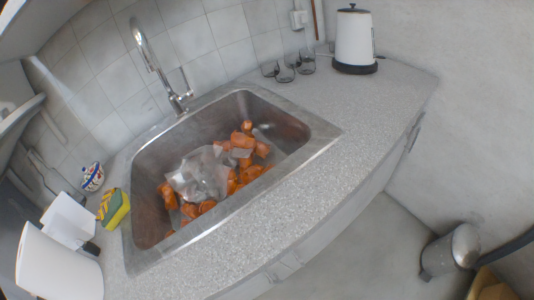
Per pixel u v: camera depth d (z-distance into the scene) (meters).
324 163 0.296
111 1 0.225
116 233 0.258
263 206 0.263
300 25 0.659
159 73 0.421
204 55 0.547
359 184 0.260
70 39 0.189
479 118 0.340
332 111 0.392
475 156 0.406
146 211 0.364
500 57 0.153
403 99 0.379
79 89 0.301
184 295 0.173
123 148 0.510
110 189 0.351
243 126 0.573
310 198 0.257
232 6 0.487
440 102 0.487
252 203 0.269
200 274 0.197
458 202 0.552
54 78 0.203
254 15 0.553
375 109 0.370
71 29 0.173
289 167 0.302
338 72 0.539
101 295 0.141
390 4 0.420
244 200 0.272
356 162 0.283
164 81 0.444
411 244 0.791
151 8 0.333
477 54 0.239
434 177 0.669
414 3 0.336
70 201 0.223
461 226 0.474
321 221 0.237
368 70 0.488
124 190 0.345
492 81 0.228
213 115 0.575
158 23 0.380
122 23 0.300
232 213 0.259
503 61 0.148
